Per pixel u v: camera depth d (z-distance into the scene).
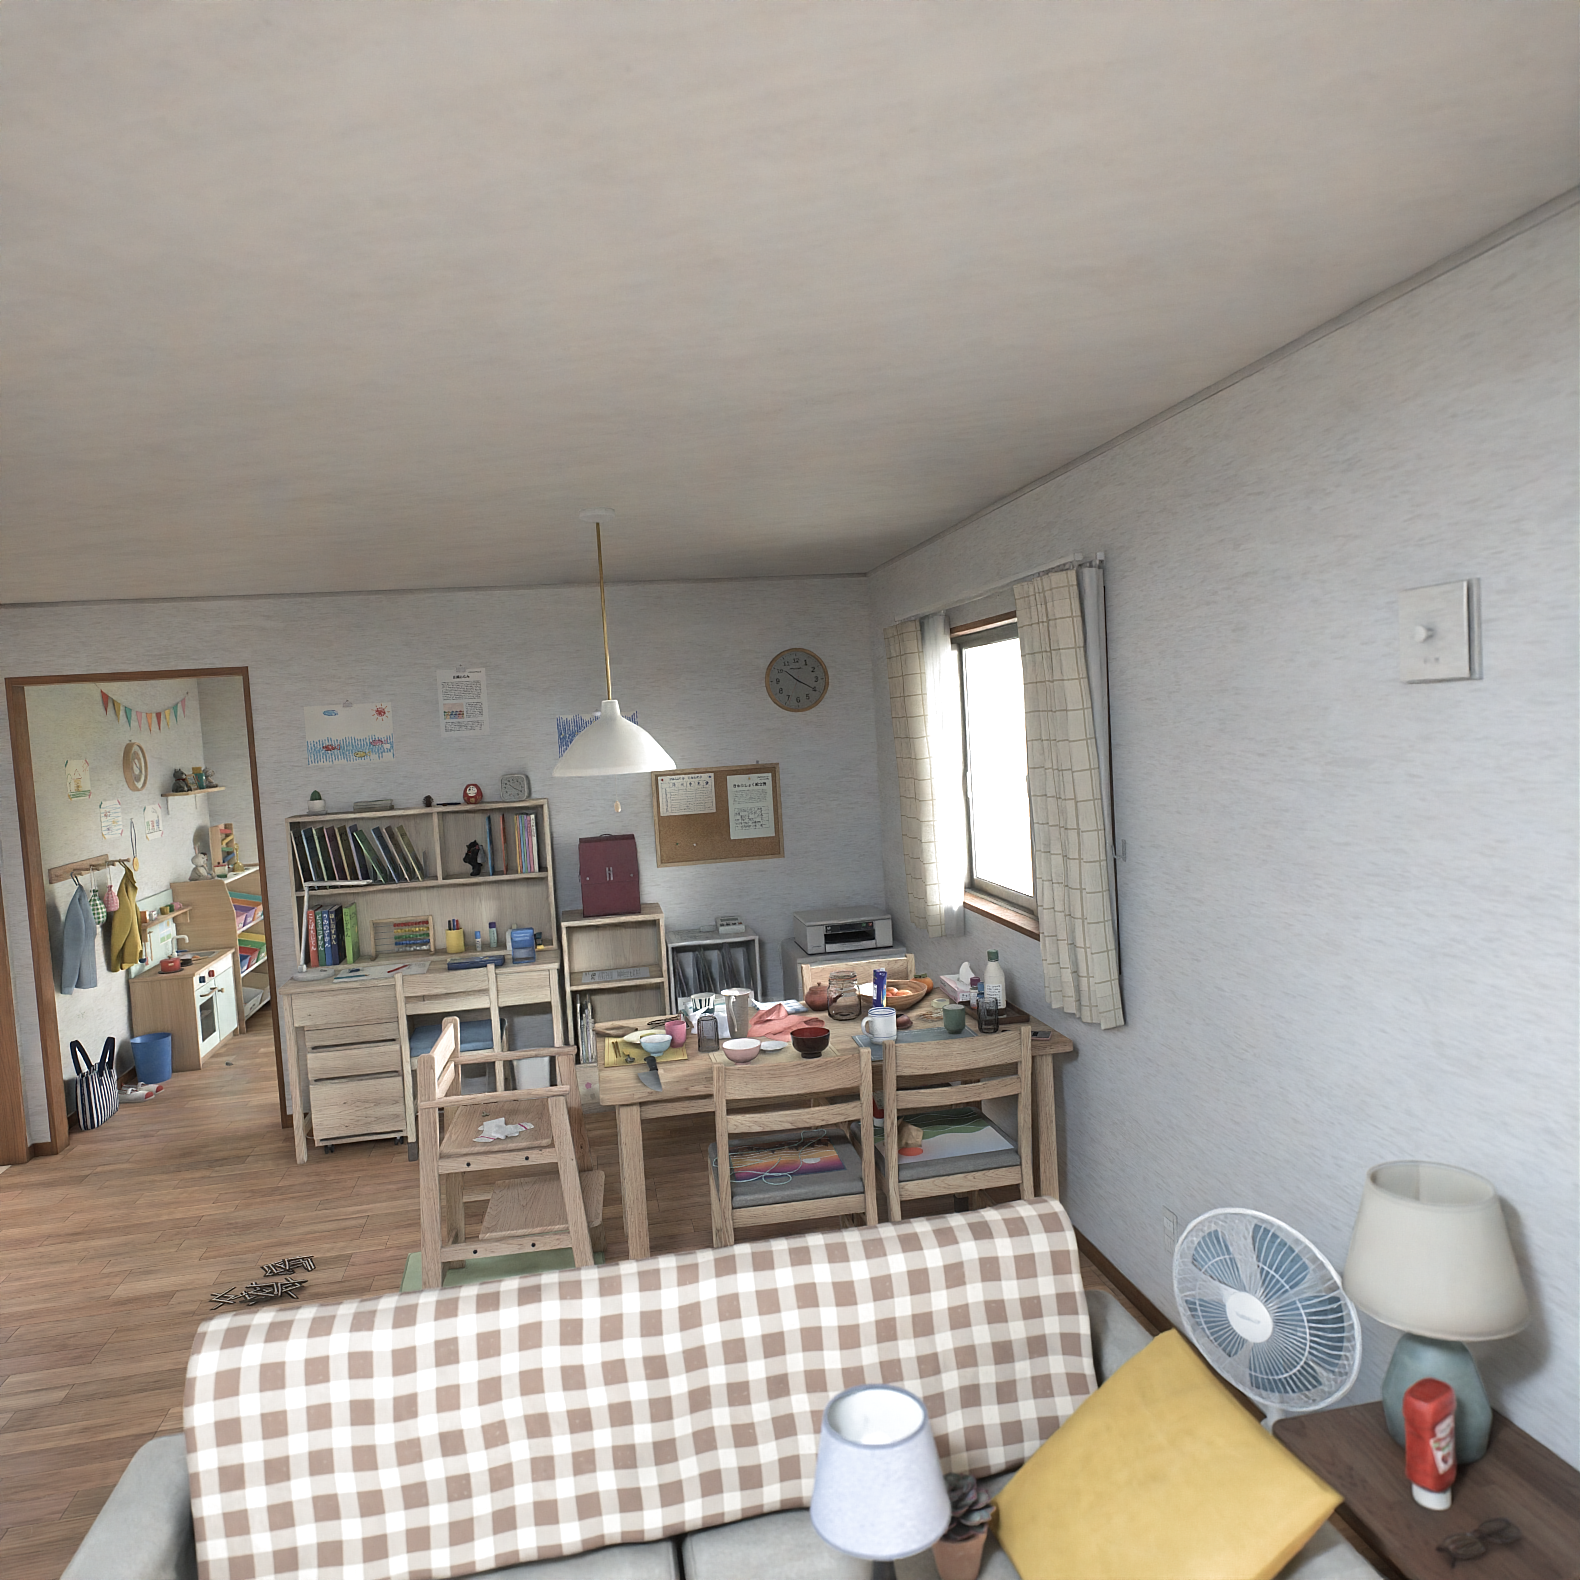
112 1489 2.764
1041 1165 3.512
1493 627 1.875
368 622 5.283
